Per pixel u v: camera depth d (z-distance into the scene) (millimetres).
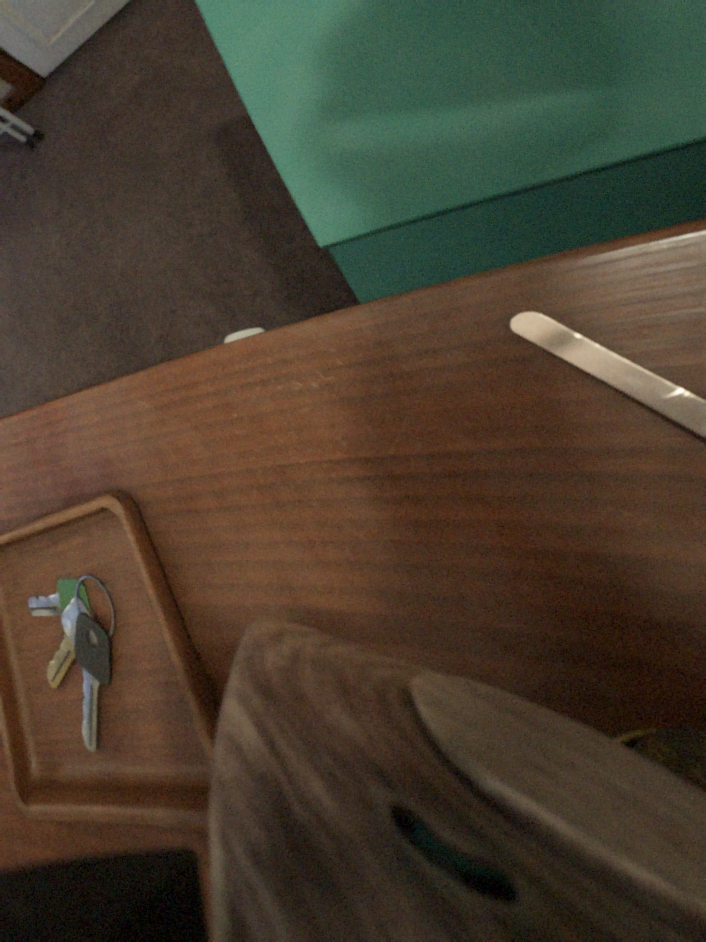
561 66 305
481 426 198
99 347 1230
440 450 203
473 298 204
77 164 1400
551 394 189
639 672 175
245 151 1071
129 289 1201
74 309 1307
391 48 356
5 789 309
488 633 192
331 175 362
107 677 265
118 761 263
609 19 299
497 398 197
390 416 214
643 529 176
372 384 219
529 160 303
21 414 349
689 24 284
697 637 170
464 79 328
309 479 228
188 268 1106
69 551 298
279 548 232
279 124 393
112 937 57
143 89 1290
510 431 194
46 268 1407
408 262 848
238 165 1075
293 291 957
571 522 184
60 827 284
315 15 394
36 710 297
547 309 193
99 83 1402
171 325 1109
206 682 241
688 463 173
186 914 71
